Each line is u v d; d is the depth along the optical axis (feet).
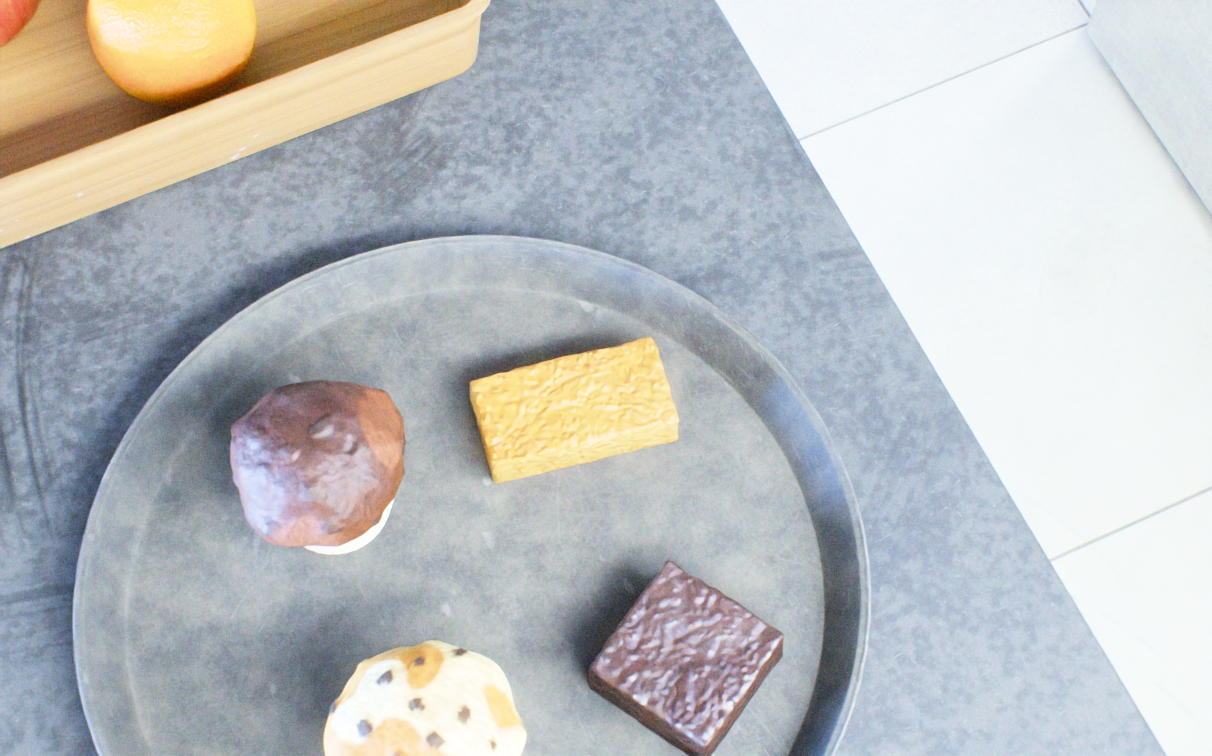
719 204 3.198
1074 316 8.763
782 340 3.096
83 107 3.261
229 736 2.816
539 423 2.944
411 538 2.942
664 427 2.957
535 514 2.958
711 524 2.952
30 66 3.295
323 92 3.148
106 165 3.063
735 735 2.817
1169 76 8.675
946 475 3.000
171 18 3.069
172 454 2.992
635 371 2.981
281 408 2.776
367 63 3.129
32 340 3.093
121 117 3.254
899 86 9.268
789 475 2.985
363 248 3.163
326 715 2.829
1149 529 8.343
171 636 2.878
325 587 2.910
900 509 2.977
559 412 2.952
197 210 3.192
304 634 2.879
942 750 2.823
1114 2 8.866
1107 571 8.264
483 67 3.308
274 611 2.894
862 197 9.017
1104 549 8.305
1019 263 8.874
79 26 3.328
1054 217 8.974
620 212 3.192
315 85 3.120
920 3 9.465
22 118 3.252
